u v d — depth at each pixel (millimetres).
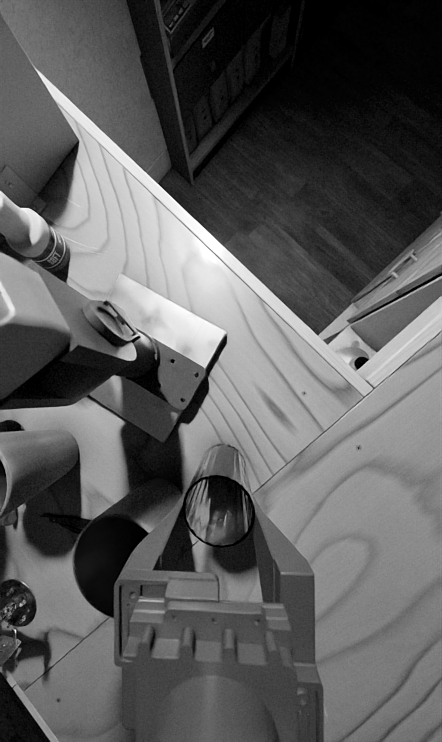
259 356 236
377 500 221
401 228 1074
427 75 1040
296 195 1146
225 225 1208
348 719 231
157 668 75
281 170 1154
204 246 242
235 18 804
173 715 68
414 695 220
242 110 1103
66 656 284
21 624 290
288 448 234
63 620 284
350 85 1093
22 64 197
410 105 1054
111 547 204
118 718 275
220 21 780
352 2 1082
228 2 757
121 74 834
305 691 89
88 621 278
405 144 1062
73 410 273
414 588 218
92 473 271
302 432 231
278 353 233
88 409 270
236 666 73
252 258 1189
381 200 1084
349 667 230
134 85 884
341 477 226
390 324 481
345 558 227
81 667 281
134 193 253
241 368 239
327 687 234
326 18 1081
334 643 231
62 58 711
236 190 1193
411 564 218
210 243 241
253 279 235
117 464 266
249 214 1186
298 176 1142
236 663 73
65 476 278
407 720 222
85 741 283
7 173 238
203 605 82
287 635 78
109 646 274
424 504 215
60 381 112
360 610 226
